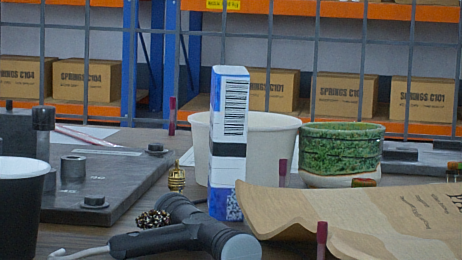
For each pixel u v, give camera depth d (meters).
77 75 6.448
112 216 0.844
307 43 6.955
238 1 6.106
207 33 1.315
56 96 6.491
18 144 1.046
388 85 6.934
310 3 6.062
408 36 6.877
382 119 6.213
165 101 6.233
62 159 0.952
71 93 6.471
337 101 6.251
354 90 6.224
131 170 0.988
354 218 0.852
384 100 6.950
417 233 0.831
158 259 0.763
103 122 6.529
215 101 0.860
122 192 0.902
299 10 6.075
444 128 6.074
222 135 0.863
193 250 0.770
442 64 6.877
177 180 0.915
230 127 0.863
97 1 6.197
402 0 6.167
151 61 6.975
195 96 6.974
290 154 0.996
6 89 6.490
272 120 1.046
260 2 6.093
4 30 7.170
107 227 0.842
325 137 0.975
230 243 0.722
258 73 6.333
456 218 0.864
